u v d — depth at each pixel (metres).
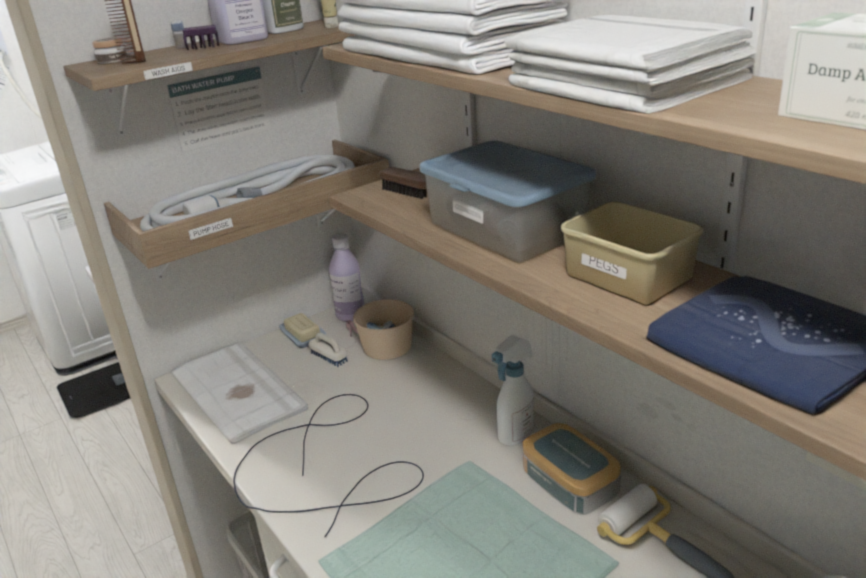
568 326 0.949
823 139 0.673
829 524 1.038
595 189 1.182
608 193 1.162
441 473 1.362
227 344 1.798
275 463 1.420
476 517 1.255
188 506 1.887
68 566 2.354
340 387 1.623
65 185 1.542
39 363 3.444
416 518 1.262
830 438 0.709
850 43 0.670
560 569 1.148
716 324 0.862
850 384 0.757
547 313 0.974
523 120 1.262
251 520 1.960
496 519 1.248
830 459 0.706
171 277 1.656
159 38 1.476
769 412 0.749
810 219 0.911
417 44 1.057
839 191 0.871
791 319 0.860
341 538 1.242
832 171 0.643
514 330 1.486
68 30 1.376
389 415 1.524
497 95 0.956
